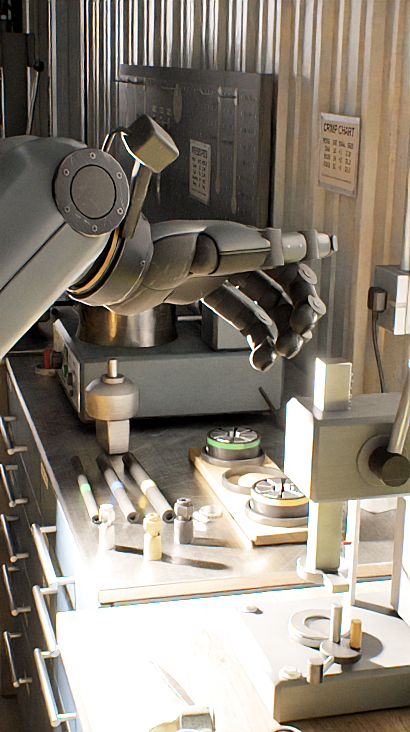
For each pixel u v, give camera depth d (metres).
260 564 1.576
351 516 1.334
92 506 1.726
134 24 4.229
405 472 1.164
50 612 2.015
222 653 1.340
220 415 2.221
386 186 2.132
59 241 0.566
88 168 0.572
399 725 1.203
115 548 1.617
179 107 3.381
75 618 1.415
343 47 2.305
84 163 0.571
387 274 1.994
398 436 1.162
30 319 0.571
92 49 5.088
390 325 1.992
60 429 2.120
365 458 1.187
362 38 2.216
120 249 0.665
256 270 0.775
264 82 2.643
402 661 1.229
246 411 2.203
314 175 2.453
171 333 2.238
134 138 0.606
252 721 1.204
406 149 2.042
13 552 2.314
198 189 3.207
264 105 2.657
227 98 2.902
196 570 1.553
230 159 2.908
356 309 2.267
